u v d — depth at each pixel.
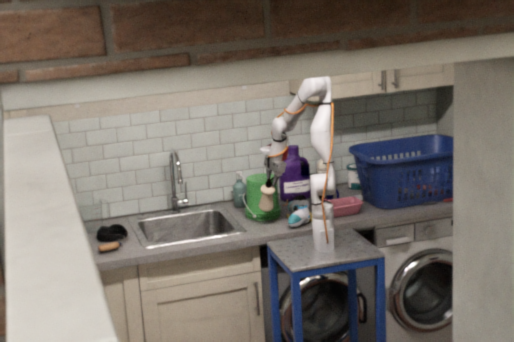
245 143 4.449
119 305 3.850
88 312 0.492
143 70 1.154
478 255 1.593
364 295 4.254
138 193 4.339
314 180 3.552
